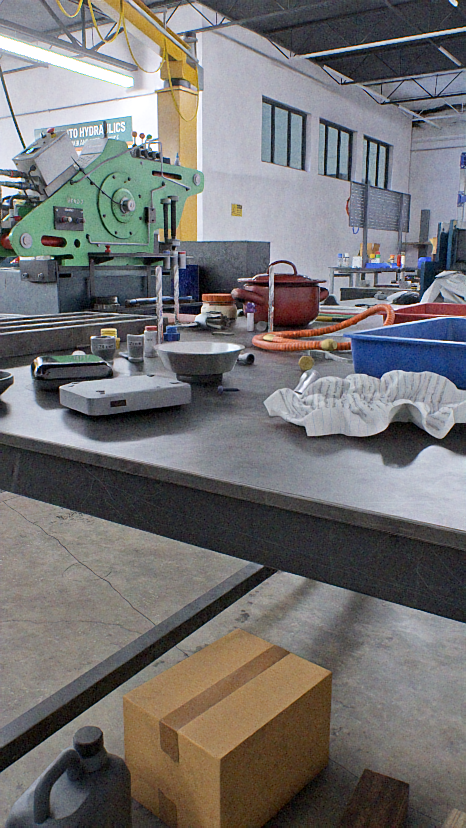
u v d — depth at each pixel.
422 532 0.385
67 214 3.216
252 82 10.541
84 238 3.334
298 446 0.538
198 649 1.872
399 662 1.820
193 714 1.266
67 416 0.634
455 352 0.768
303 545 0.445
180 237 7.204
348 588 0.433
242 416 0.640
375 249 10.369
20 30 8.296
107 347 0.930
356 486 0.444
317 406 0.577
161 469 0.486
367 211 8.334
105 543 2.568
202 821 1.214
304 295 1.458
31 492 0.591
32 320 1.211
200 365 0.788
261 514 0.459
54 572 2.327
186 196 3.942
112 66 10.331
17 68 11.044
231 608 2.096
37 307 3.360
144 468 0.495
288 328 1.469
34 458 0.580
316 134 12.423
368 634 1.955
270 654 1.461
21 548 2.517
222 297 1.569
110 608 2.090
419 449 0.532
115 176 3.424
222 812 1.180
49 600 2.136
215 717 1.259
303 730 1.347
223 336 1.306
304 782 1.382
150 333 1.014
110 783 1.097
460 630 1.980
